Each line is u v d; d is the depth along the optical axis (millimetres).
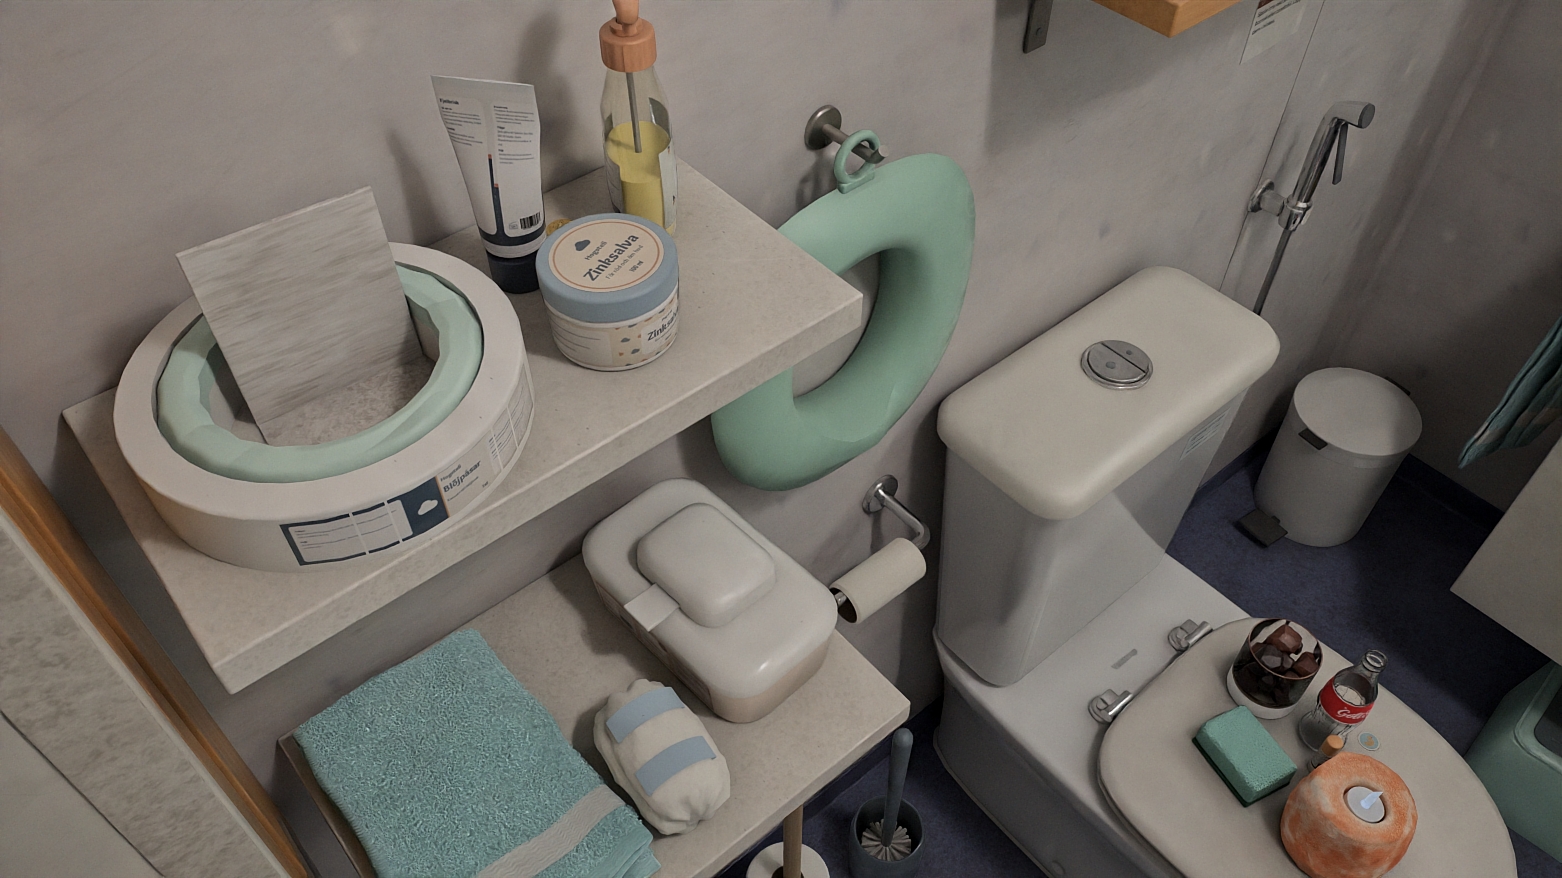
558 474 581
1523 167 1775
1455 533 2126
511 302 661
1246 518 2102
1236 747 1307
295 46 576
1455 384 2038
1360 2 1364
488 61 652
